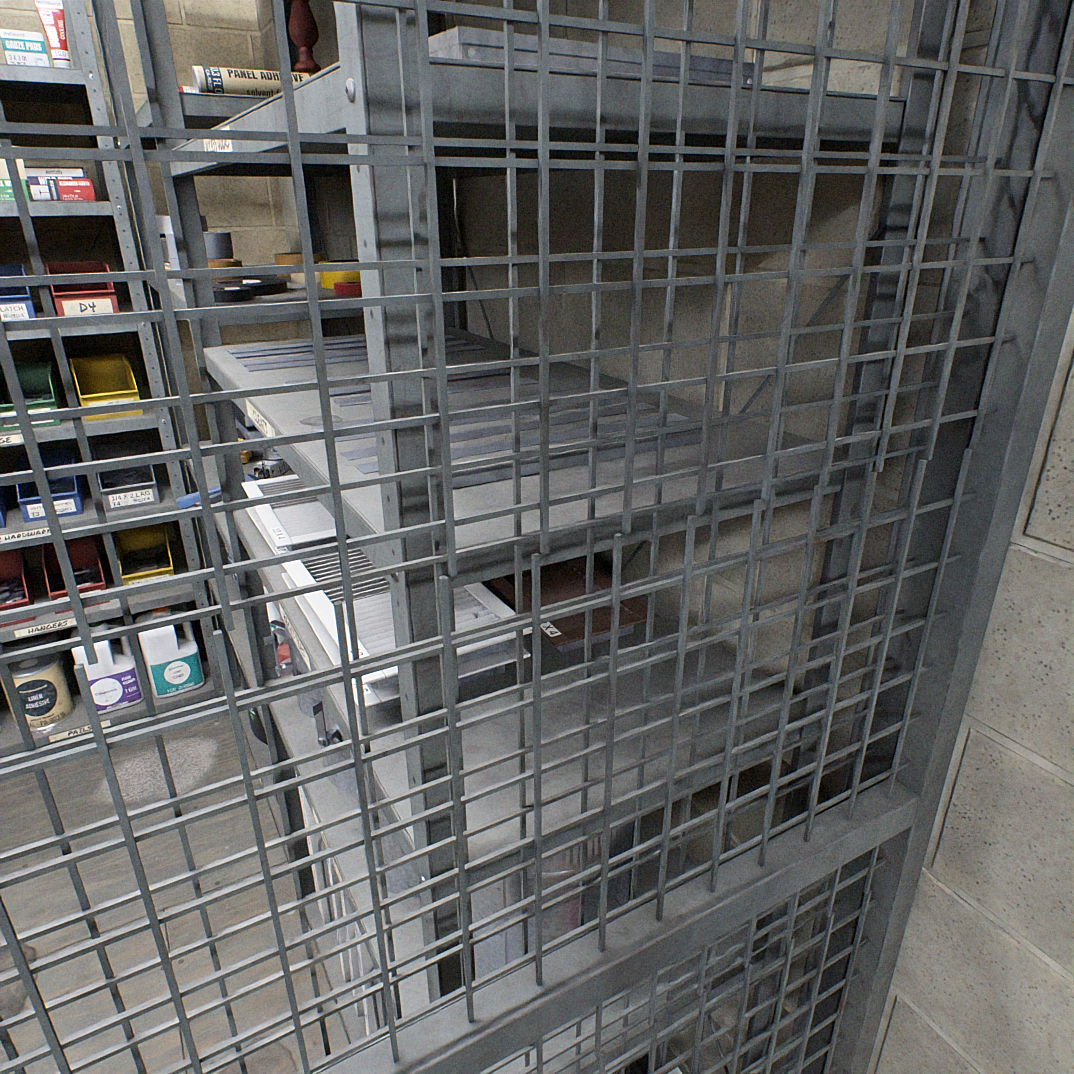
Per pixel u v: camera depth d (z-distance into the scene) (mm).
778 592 862
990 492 556
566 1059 828
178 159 251
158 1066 1463
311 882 1726
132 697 2371
